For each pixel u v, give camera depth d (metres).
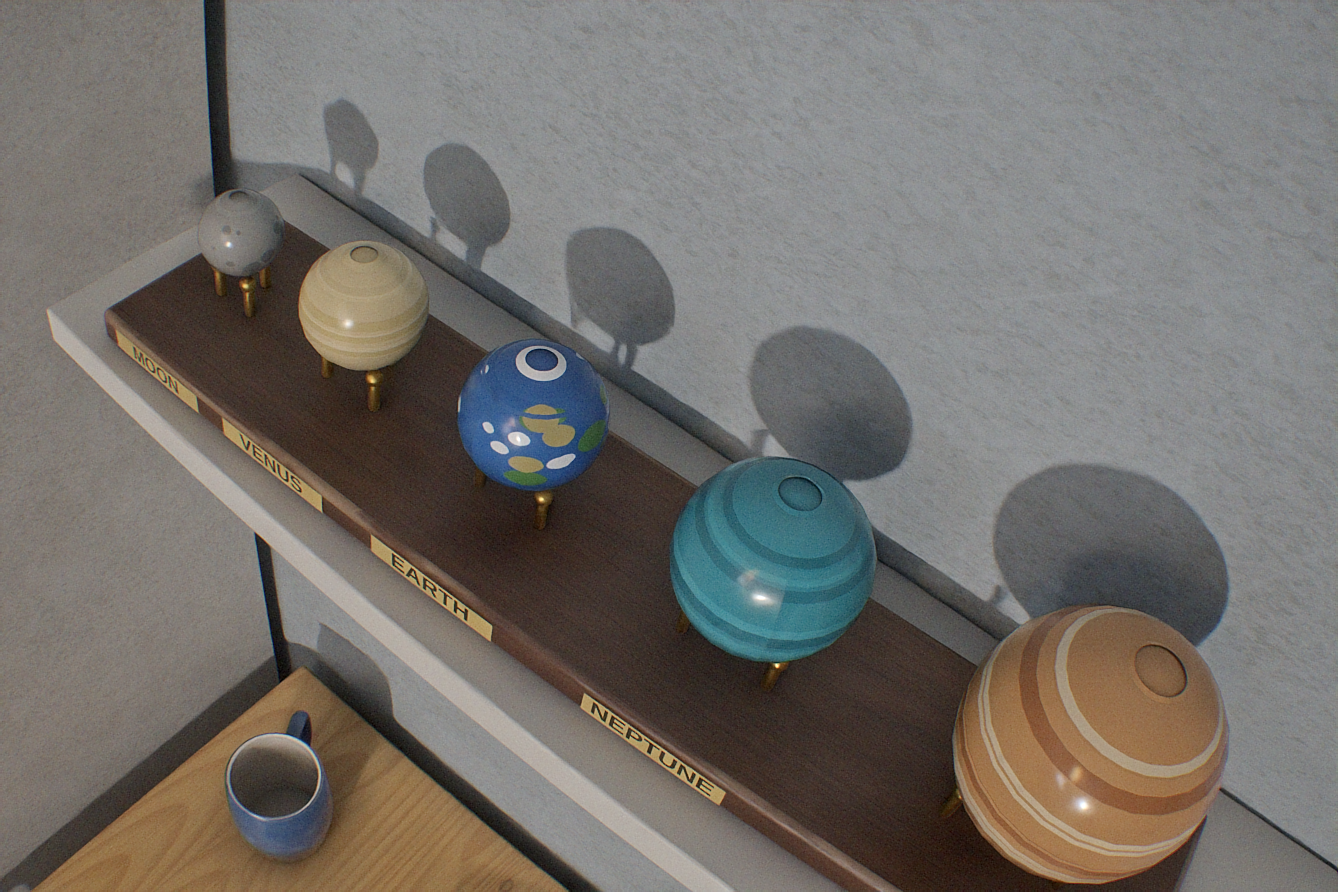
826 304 0.435
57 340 0.511
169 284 0.501
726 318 0.471
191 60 0.563
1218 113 0.300
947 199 0.377
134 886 0.797
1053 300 0.372
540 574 0.428
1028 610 0.452
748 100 0.405
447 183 0.535
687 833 0.384
